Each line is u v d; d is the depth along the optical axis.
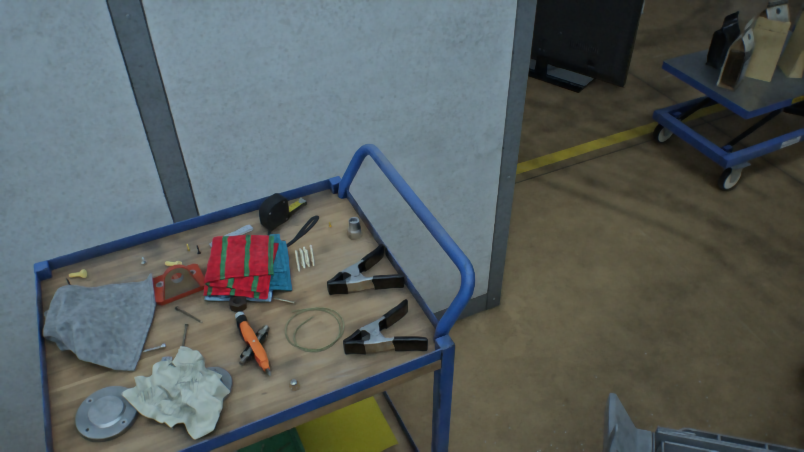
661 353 2.213
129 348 1.231
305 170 1.642
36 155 1.312
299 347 1.241
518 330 2.301
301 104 1.523
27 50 1.186
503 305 2.393
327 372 1.199
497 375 2.154
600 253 2.600
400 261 2.007
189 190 1.525
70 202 1.407
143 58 1.294
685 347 2.230
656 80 3.708
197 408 1.100
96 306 1.278
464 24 1.591
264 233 1.500
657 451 0.840
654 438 0.832
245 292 1.321
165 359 1.216
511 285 2.470
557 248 2.626
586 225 2.733
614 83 3.524
